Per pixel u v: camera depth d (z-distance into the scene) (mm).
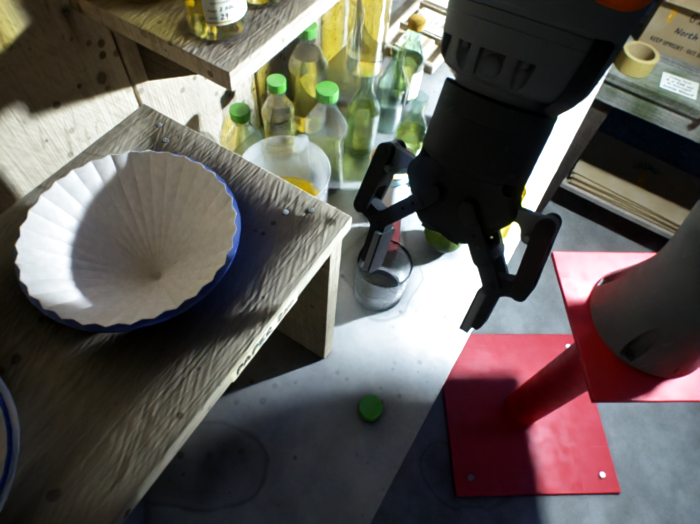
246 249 436
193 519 625
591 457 1562
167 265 462
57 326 387
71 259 410
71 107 591
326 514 638
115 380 368
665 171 1960
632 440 1612
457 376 1670
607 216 2095
